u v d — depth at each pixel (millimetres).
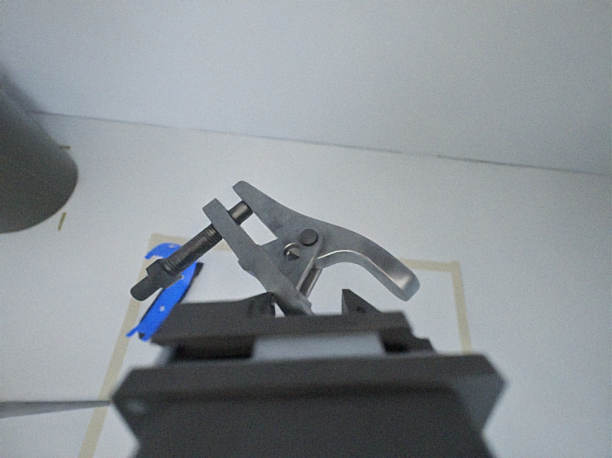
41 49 430
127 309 441
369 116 517
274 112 527
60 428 375
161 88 490
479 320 482
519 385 444
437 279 506
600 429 428
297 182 566
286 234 167
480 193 593
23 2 361
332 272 495
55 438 370
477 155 609
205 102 515
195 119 565
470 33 355
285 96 485
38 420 376
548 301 506
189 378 61
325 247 157
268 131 585
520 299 503
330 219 538
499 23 341
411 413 55
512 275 521
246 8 347
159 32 387
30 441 367
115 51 423
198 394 59
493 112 483
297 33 373
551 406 436
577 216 590
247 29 373
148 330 380
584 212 595
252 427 53
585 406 440
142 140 576
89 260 468
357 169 592
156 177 543
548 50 369
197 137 591
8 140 374
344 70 424
